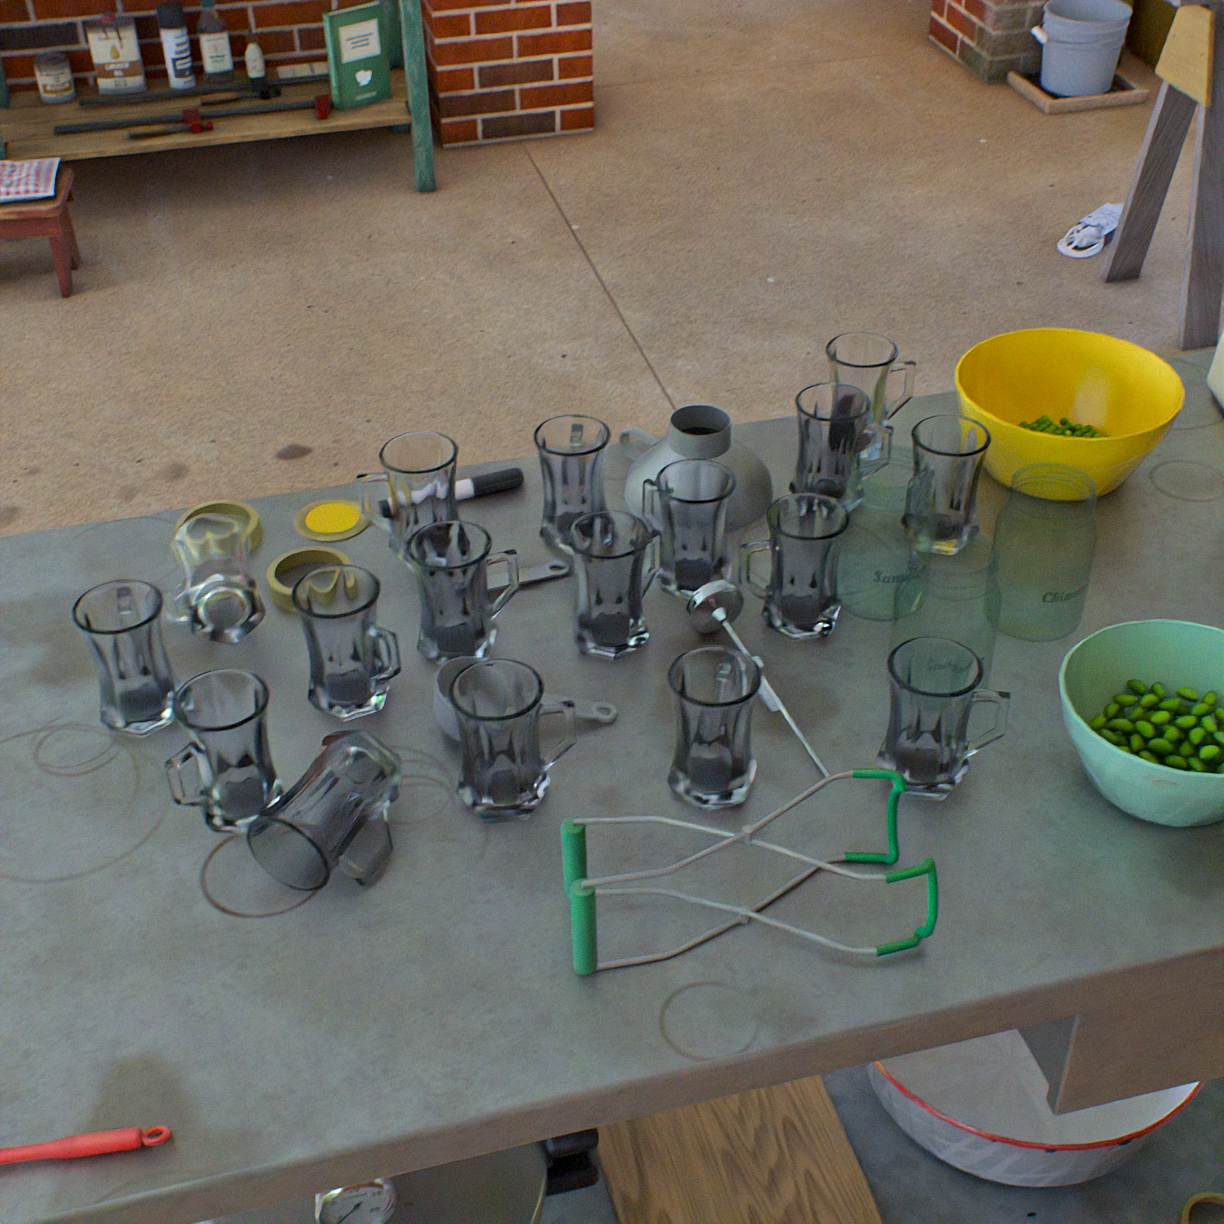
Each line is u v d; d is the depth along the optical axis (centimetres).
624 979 108.4
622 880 104.2
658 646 135.7
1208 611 138.3
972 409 148.1
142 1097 101.8
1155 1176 169.9
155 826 120.2
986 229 405.5
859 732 127.1
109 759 126.0
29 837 119.6
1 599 142.1
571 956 110.0
